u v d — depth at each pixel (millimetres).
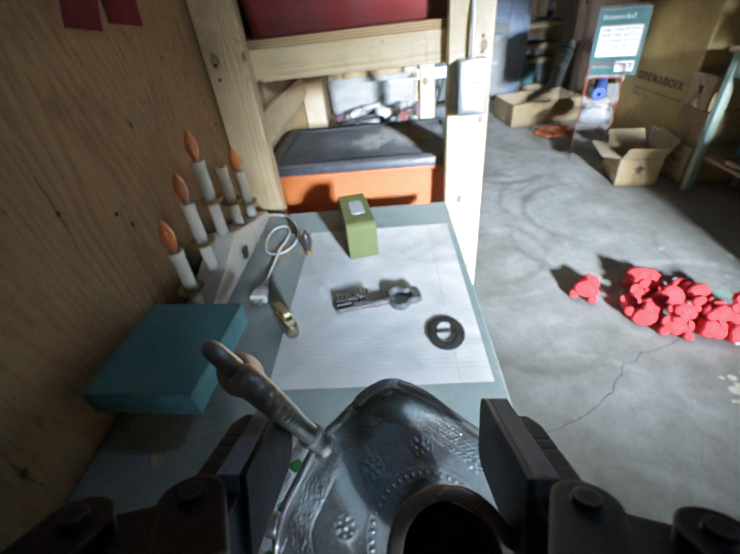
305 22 834
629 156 2601
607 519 65
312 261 753
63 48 451
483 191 2893
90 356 462
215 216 697
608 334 1639
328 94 2539
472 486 124
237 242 728
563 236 2287
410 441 131
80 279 454
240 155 918
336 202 1080
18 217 384
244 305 661
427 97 1733
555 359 1560
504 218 2531
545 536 72
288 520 120
